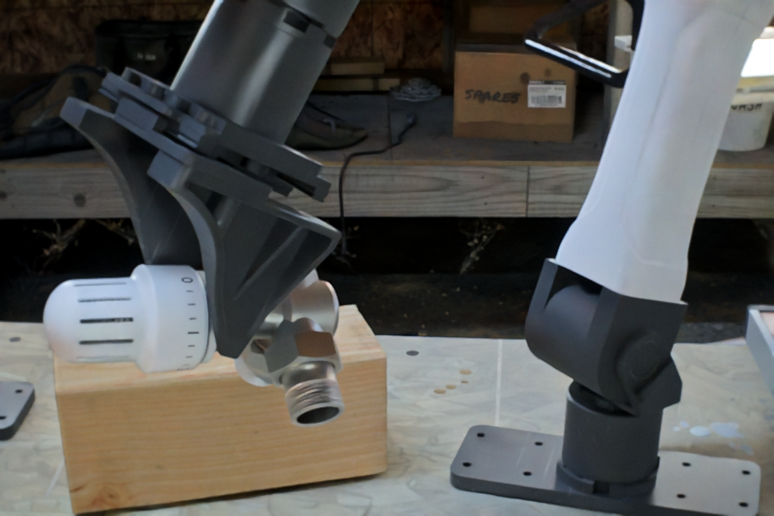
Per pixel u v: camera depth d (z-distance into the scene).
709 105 0.689
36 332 0.990
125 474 0.739
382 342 0.984
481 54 3.180
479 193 3.121
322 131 3.122
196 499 0.767
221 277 0.531
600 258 0.703
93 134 0.533
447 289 3.474
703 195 3.142
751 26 0.680
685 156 0.691
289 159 0.530
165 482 0.749
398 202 3.123
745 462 0.792
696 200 0.709
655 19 0.688
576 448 0.758
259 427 0.754
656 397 0.722
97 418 0.721
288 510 0.758
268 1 0.522
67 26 3.936
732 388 0.914
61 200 3.087
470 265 3.642
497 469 0.785
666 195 0.692
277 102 0.523
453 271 3.597
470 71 3.201
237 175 0.496
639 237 0.689
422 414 0.875
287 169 0.532
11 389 0.873
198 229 0.517
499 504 0.767
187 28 3.667
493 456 0.801
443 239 3.838
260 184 0.506
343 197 3.112
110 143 0.542
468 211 3.139
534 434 0.828
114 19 3.652
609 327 0.688
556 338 0.720
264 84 0.517
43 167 3.048
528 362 0.953
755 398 0.899
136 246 3.754
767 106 3.167
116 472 0.736
